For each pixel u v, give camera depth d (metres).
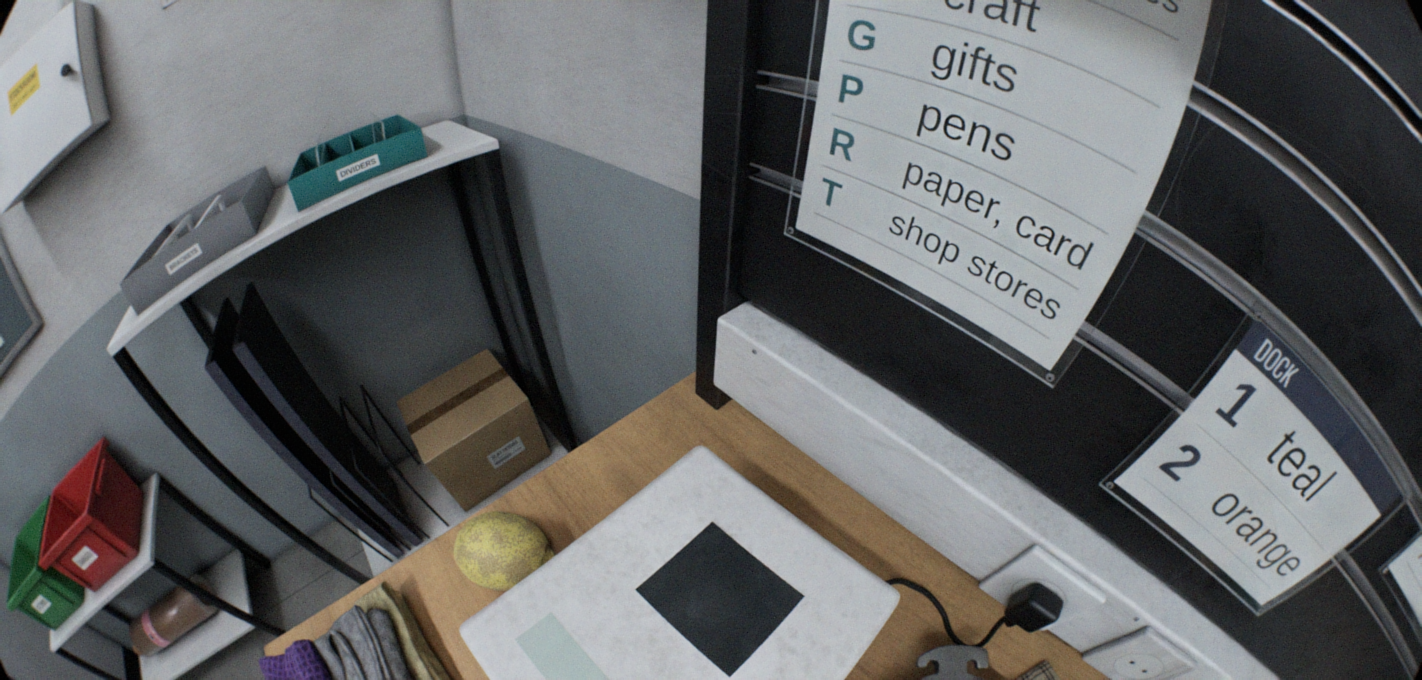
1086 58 0.124
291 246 0.727
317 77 0.578
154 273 0.292
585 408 1.217
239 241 0.416
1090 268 0.174
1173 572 0.169
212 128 0.427
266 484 0.871
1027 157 0.176
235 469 0.763
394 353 1.108
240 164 0.528
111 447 0.359
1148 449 0.175
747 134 0.303
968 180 0.208
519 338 1.460
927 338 0.281
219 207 0.506
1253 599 0.104
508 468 1.246
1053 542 0.233
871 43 0.204
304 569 0.960
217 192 0.487
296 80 0.541
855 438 0.342
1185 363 0.144
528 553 0.318
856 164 0.257
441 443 1.032
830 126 0.256
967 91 0.181
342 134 0.703
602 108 0.496
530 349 1.418
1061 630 0.242
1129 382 0.177
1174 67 0.091
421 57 0.743
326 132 0.668
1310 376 0.073
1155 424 0.169
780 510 0.284
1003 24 0.146
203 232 0.353
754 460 0.469
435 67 0.784
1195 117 0.095
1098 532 0.232
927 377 0.295
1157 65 0.097
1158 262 0.142
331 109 0.648
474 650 0.195
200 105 0.374
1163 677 0.150
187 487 0.615
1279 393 0.093
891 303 0.291
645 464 0.459
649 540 0.264
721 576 0.247
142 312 0.286
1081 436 0.214
